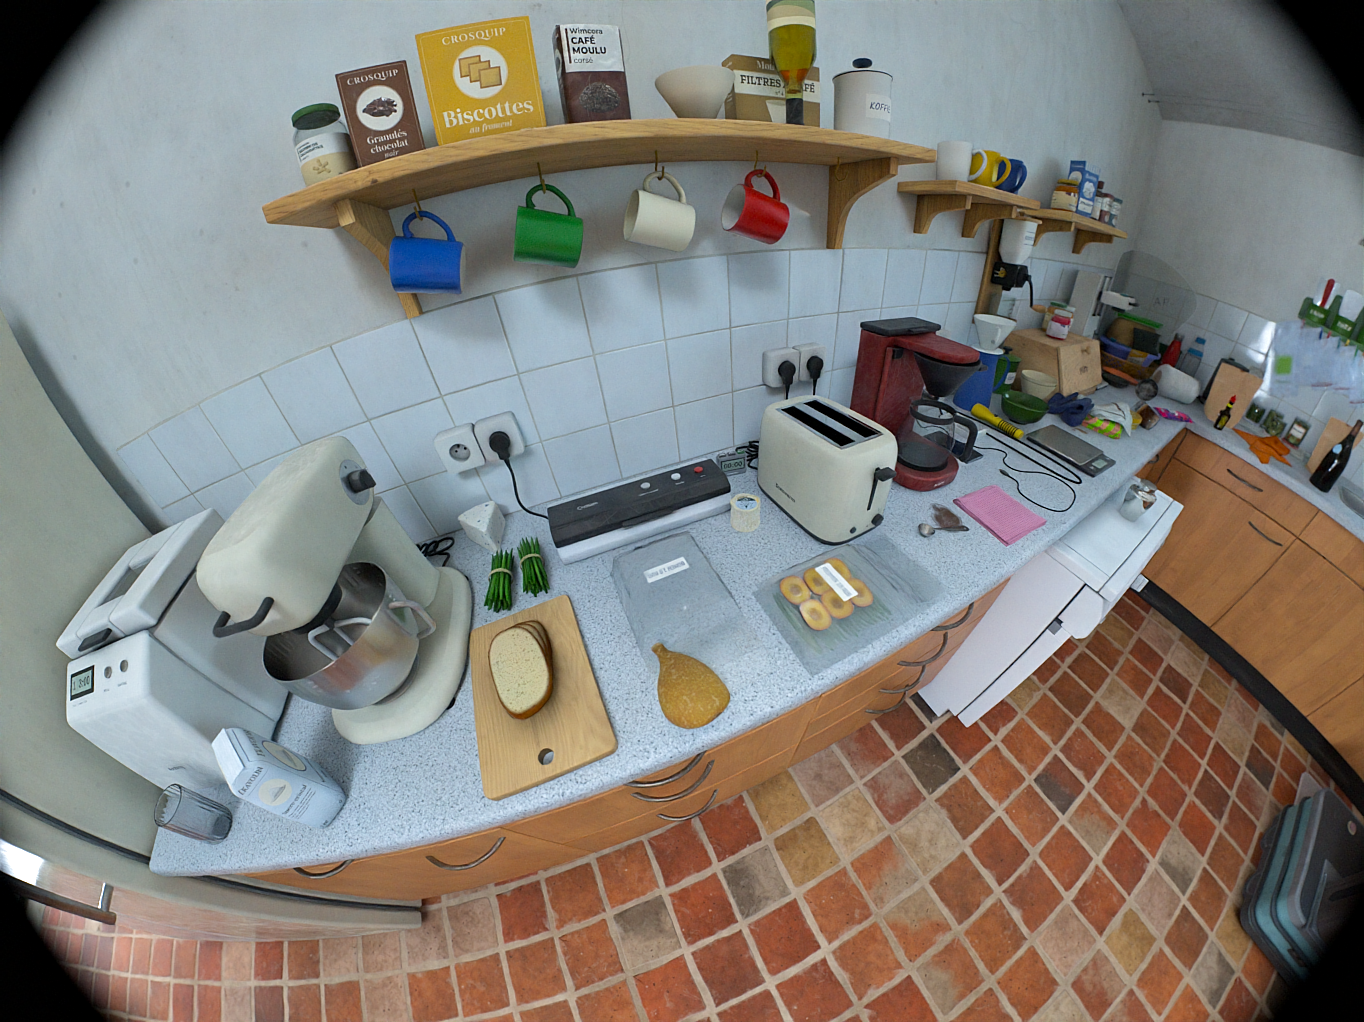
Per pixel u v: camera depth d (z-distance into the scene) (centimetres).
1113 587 55.7
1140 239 114.3
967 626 84.9
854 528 64.1
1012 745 102.6
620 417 81.4
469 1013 57.3
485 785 38.6
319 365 51.6
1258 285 72.8
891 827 92.4
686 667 48.1
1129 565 58.6
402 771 40.8
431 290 44.7
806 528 69.2
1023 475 77.9
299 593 31.5
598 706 46.4
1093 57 56.6
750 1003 61.8
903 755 108.6
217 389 45.0
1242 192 62.6
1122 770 84.2
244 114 26.1
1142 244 114.5
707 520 76.2
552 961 71.1
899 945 67.3
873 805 98.5
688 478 74.8
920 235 81.1
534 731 44.0
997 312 104.2
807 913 78.3
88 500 31.7
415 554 59.3
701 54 45.6
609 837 77.1
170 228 28.6
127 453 39.2
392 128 31.4
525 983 65.8
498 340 62.8
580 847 75.3
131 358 33.7
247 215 34.6
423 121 39.0
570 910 82.3
